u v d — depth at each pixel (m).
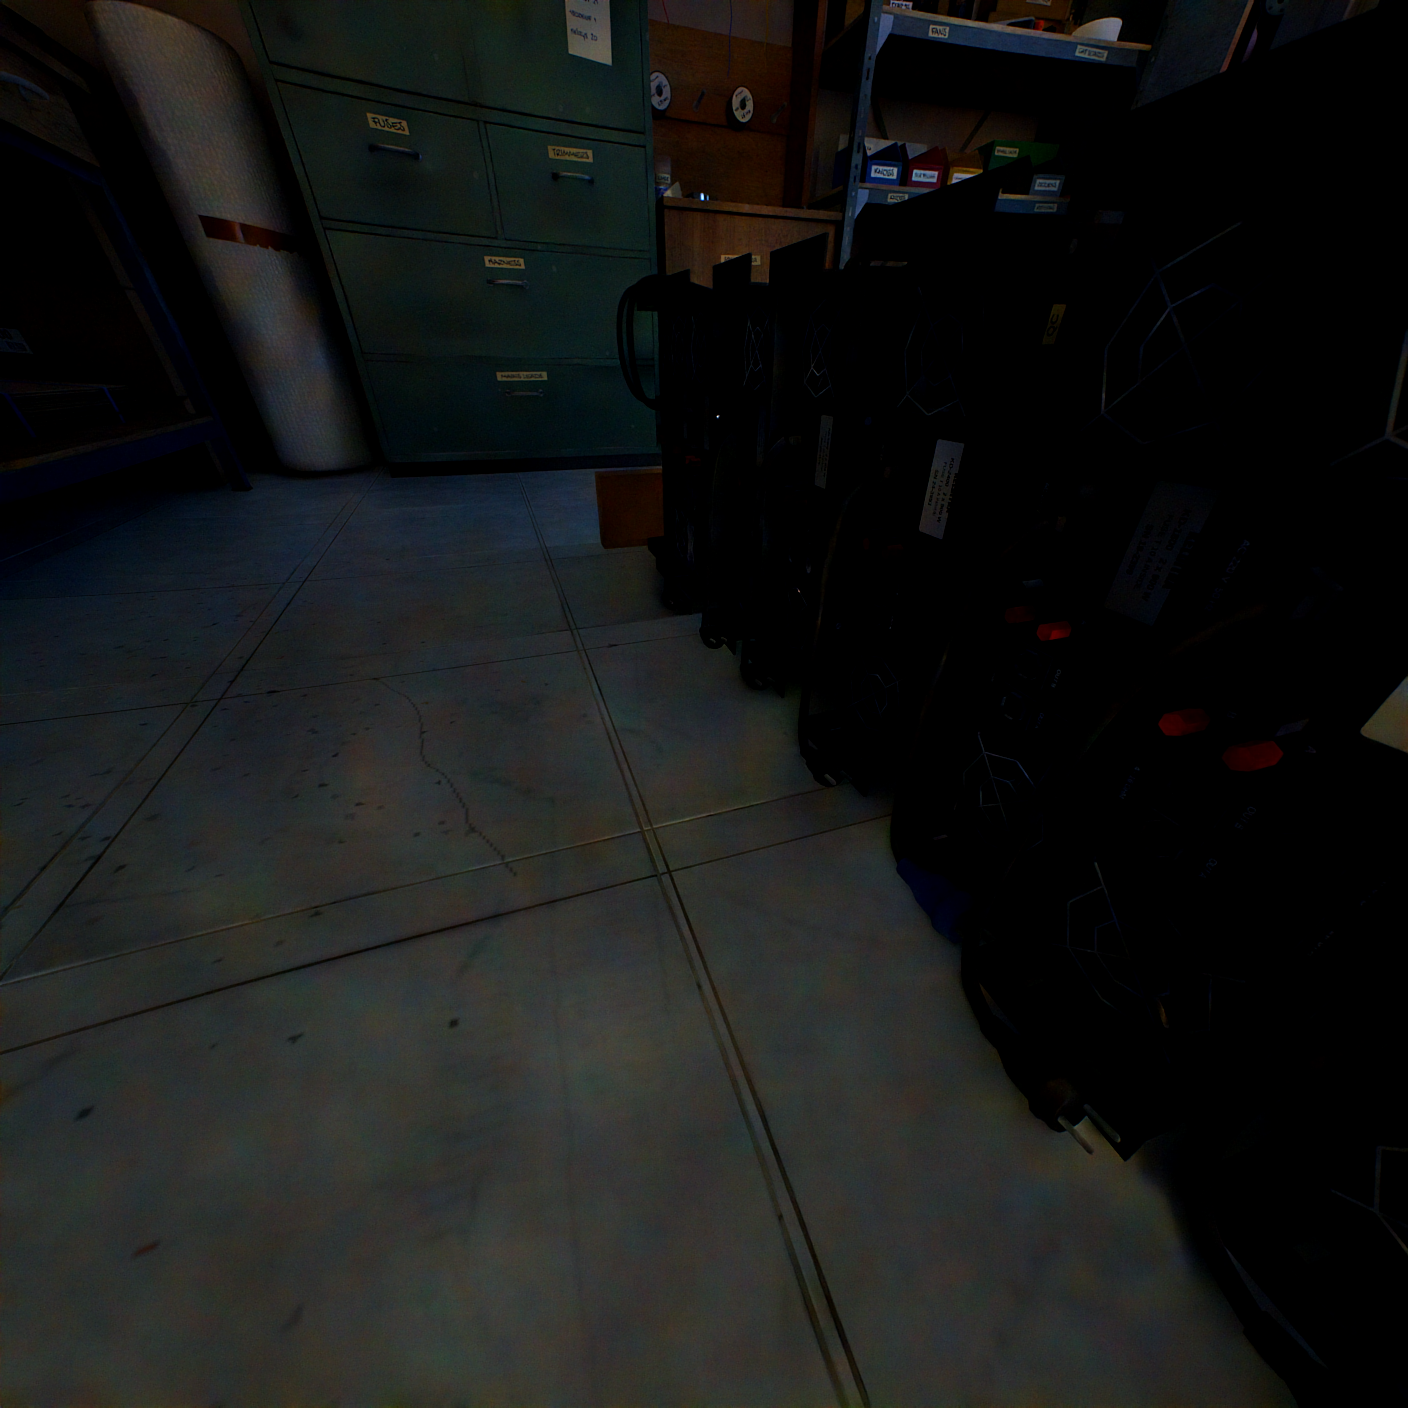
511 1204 0.331
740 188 2.384
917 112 2.492
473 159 1.768
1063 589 0.402
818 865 0.549
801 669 0.825
